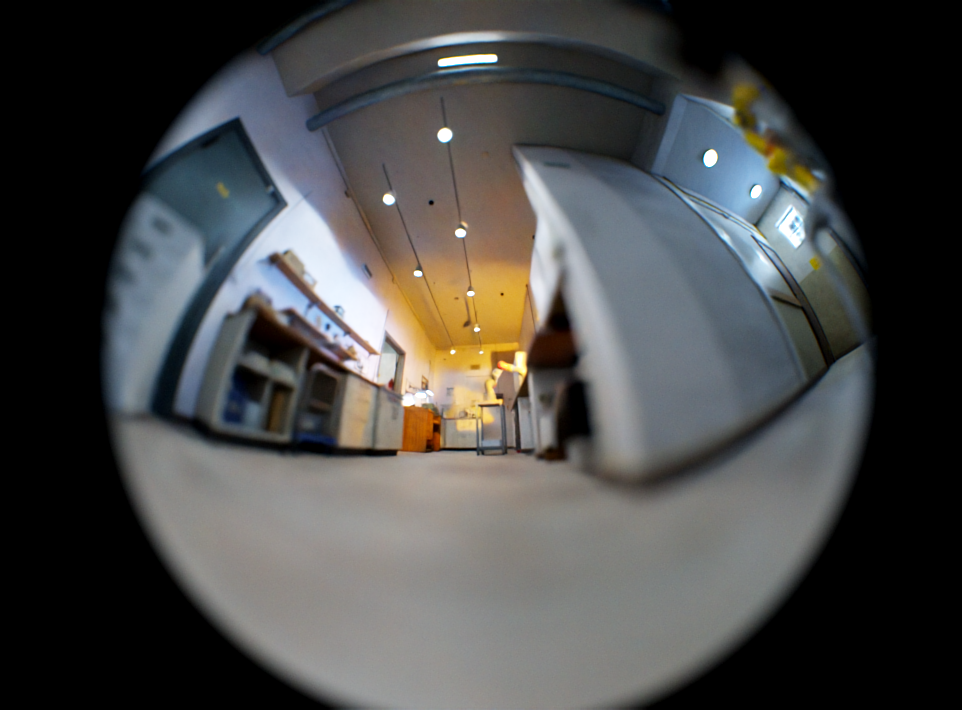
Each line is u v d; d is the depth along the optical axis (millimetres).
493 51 765
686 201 1249
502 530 356
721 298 687
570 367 2228
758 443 312
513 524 386
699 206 1300
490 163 2140
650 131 1232
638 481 416
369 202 2446
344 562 166
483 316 5577
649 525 236
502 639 76
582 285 812
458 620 102
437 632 81
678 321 630
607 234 868
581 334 871
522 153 1606
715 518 151
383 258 3393
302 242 1519
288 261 1256
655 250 826
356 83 844
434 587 157
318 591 89
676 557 123
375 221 2780
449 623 96
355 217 2398
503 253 3671
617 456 559
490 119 1575
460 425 5427
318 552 165
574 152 1743
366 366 2899
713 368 533
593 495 513
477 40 599
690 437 444
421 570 194
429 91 1175
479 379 6552
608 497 461
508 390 6355
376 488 658
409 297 4681
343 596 99
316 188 1499
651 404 507
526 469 1300
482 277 4245
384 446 2111
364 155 1761
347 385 1688
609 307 664
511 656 54
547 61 834
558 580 163
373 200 2431
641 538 206
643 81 734
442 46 657
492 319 5726
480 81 992
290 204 1217
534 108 1418
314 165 1333
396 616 94
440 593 146
